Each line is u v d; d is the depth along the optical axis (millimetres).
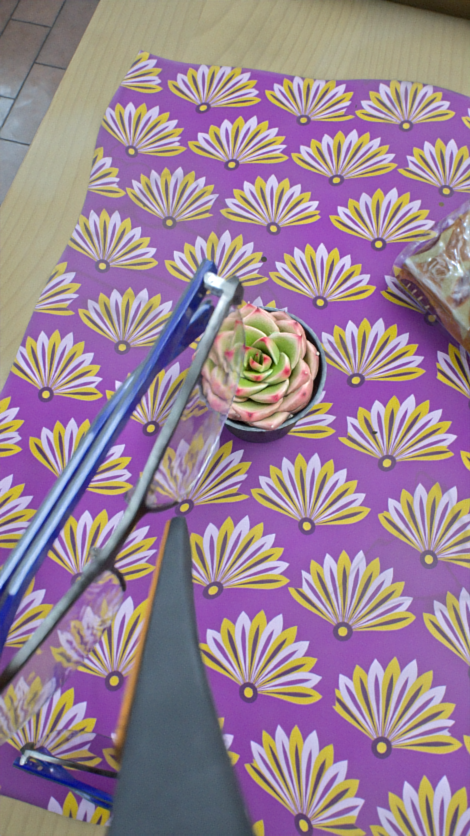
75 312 443
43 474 408
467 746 350
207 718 81
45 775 331
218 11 529
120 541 135
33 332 440
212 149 484
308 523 392
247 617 376
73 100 504
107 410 152
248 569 384
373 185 469
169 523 147
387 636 370
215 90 502
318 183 471
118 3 536
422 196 464
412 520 390
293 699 361
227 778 71
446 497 394
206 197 470
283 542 389
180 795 69
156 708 84
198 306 160
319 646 369
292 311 438
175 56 515
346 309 437
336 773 348
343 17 522
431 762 349
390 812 342
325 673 365
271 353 345
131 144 488
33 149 490
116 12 533
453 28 515
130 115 497
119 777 74
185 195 472
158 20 528
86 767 322
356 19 521
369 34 516
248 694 362
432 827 339
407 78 500
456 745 351
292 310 439
